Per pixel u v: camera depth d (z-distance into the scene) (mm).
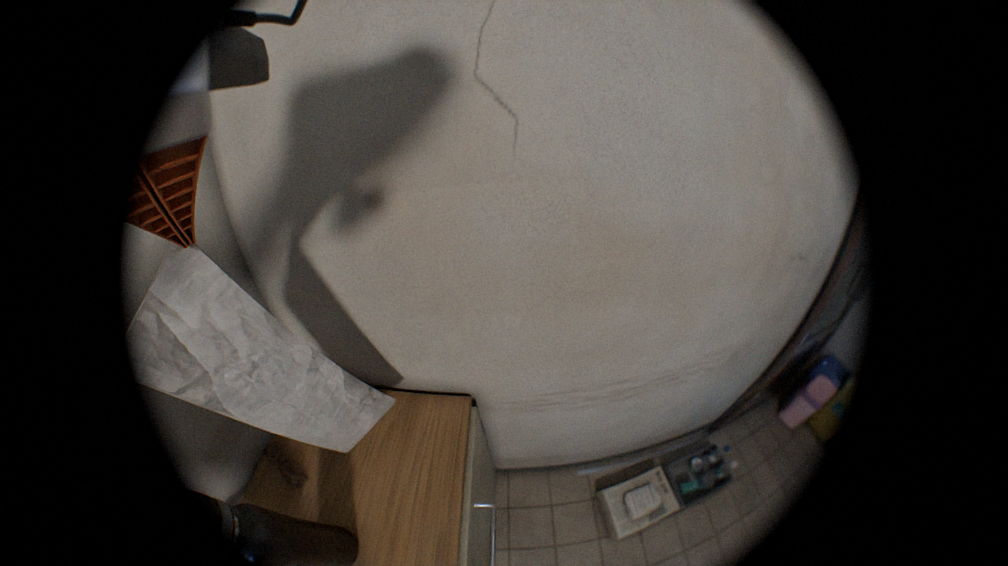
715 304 325
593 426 559
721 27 96
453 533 192
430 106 193
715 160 199
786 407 585
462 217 257
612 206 245
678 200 234
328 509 185
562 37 150
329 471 246
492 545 208
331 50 142
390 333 355
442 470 285
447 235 268
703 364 430
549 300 315
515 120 202
